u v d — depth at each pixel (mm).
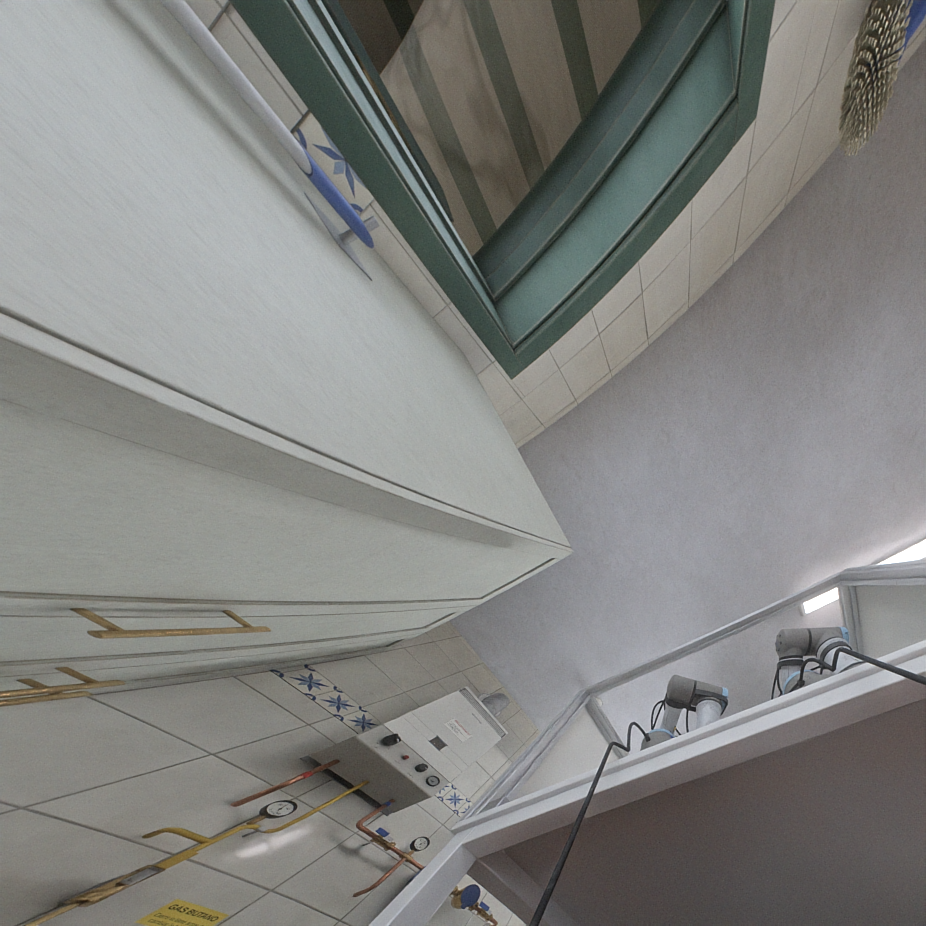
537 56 1267
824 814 534
